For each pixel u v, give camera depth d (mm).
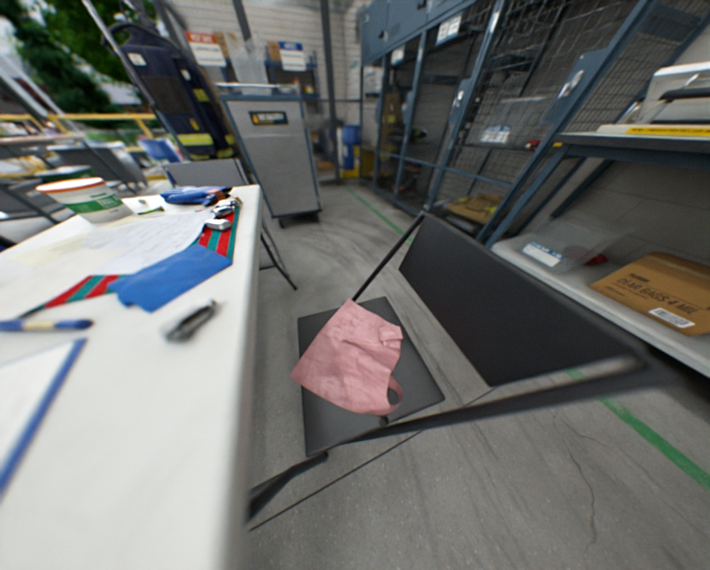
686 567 467
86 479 135
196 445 148
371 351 474
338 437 357
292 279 1343
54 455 145
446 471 600
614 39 642
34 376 186
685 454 622
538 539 501
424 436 667
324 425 371
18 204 1802
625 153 641
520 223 1422
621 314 798
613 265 1062
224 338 221
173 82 1316
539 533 508
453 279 340
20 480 135
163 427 157
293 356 901
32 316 251
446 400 752
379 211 2327
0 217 1758
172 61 1255
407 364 462
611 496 556
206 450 146
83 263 334
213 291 284
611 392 168
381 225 2015
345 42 3216
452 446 646
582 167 1105
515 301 245
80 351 210
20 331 233
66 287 289
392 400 403
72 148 2597
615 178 1006
